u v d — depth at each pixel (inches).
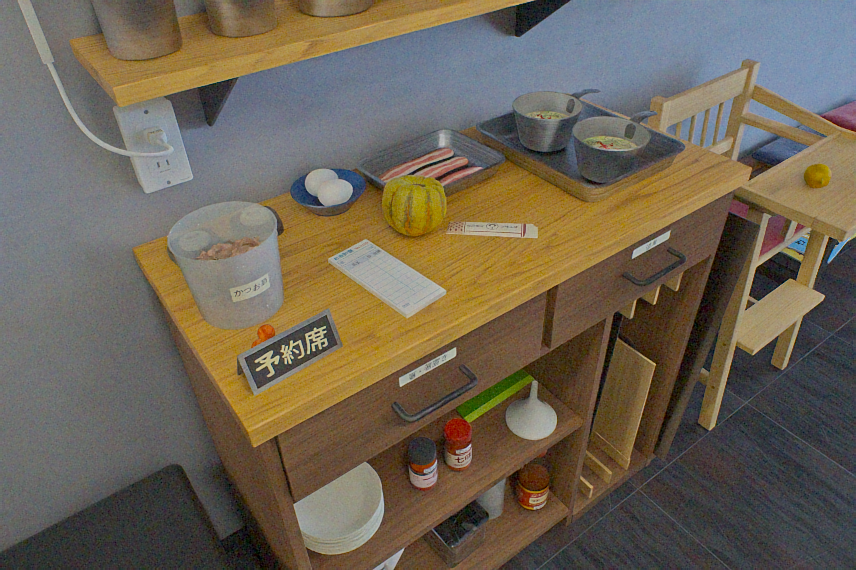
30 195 32.90
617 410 58.70
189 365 40.65
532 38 48.12
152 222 37.54
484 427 48.90
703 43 61.64
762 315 62.54
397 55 41.81
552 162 43.86
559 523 58.66
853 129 80.41
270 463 29.16
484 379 36.16
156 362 42.62
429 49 43.07
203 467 50.14
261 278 30.19
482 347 34.39
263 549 50.37
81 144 33.12
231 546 57.19
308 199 40.28
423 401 33.61
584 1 49.41
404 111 44.42
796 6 68.43
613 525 58.34
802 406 68.39
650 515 59.00
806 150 55.92
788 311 62.88
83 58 28.73
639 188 40.86
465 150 44.90
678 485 61.36
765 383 71.08
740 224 47.72
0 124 30.55
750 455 63.76
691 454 64.07
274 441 28.57
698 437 65.66
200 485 50.95
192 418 46.94
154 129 33.32
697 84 64.60
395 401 32.12
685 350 55.49
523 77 49.60
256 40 29.43
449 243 36.74
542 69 50.40
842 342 75.68
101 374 40.60
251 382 27.92
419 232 35.87
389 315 32.00
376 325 31.45
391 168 43.41
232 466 43.84
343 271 34.70
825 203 49.88
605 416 60.58
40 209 33.52
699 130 69.34
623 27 53.61
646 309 54.31
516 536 54.61
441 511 43.44
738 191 51.61
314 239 37.49
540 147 44.42
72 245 35.45
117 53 27.66
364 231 37.99
